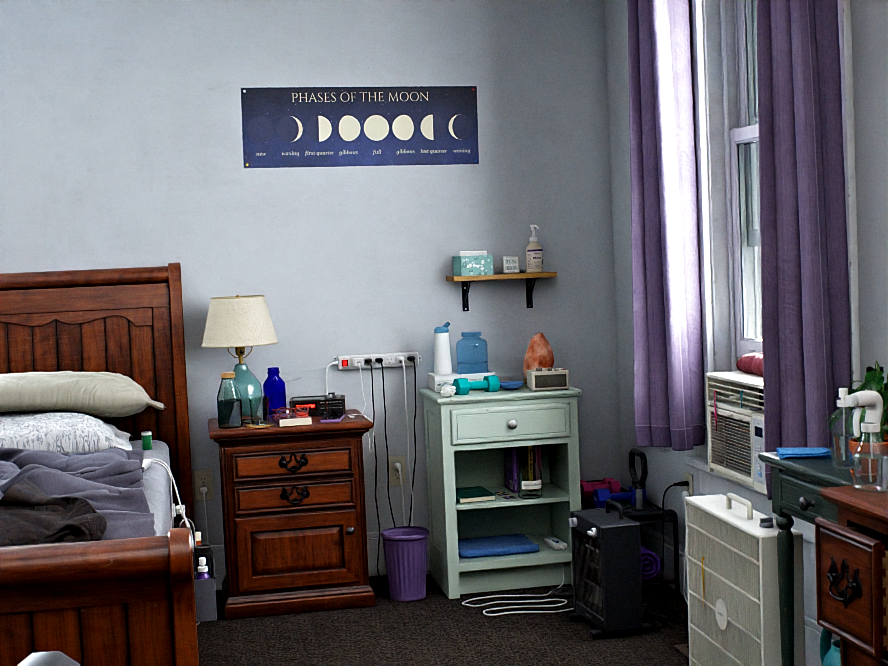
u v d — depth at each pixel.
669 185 4.061
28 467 3.045
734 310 4.135
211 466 4.808
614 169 5.016
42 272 4.560
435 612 4.405
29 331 4.516
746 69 4.064
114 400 4.134
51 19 4.617
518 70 4.968
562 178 5.024
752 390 3.674
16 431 3.977
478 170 4.956
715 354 4.145
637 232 4.182
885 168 3.079
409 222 4.912
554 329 5.047
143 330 4.592
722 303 4.140
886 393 2.873
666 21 4.053
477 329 4.985
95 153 4.670
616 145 4.978
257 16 4.762
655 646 3.928
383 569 4.939
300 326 4.849
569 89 5.012
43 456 3.480
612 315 5.092
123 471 3.236
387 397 4.928
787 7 3.174
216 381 4.797
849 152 3.211
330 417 4.517
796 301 3.229
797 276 3.222
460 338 4.974
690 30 4.147
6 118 4.603
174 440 4.612
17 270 4.636
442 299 4.952
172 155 4.725
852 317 3.234
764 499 3.803
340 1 4.820
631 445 4.990
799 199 3.164
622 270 4.987
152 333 4.597
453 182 4.939
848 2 3.191
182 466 4.612
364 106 4.855
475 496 4.641
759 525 3.130
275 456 4.424
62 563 2.447
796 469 2.787
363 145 4.862
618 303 5.054
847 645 2.386
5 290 4.526
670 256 4.070
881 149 3.092
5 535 2.596
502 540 4.851
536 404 4.592
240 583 4.412
